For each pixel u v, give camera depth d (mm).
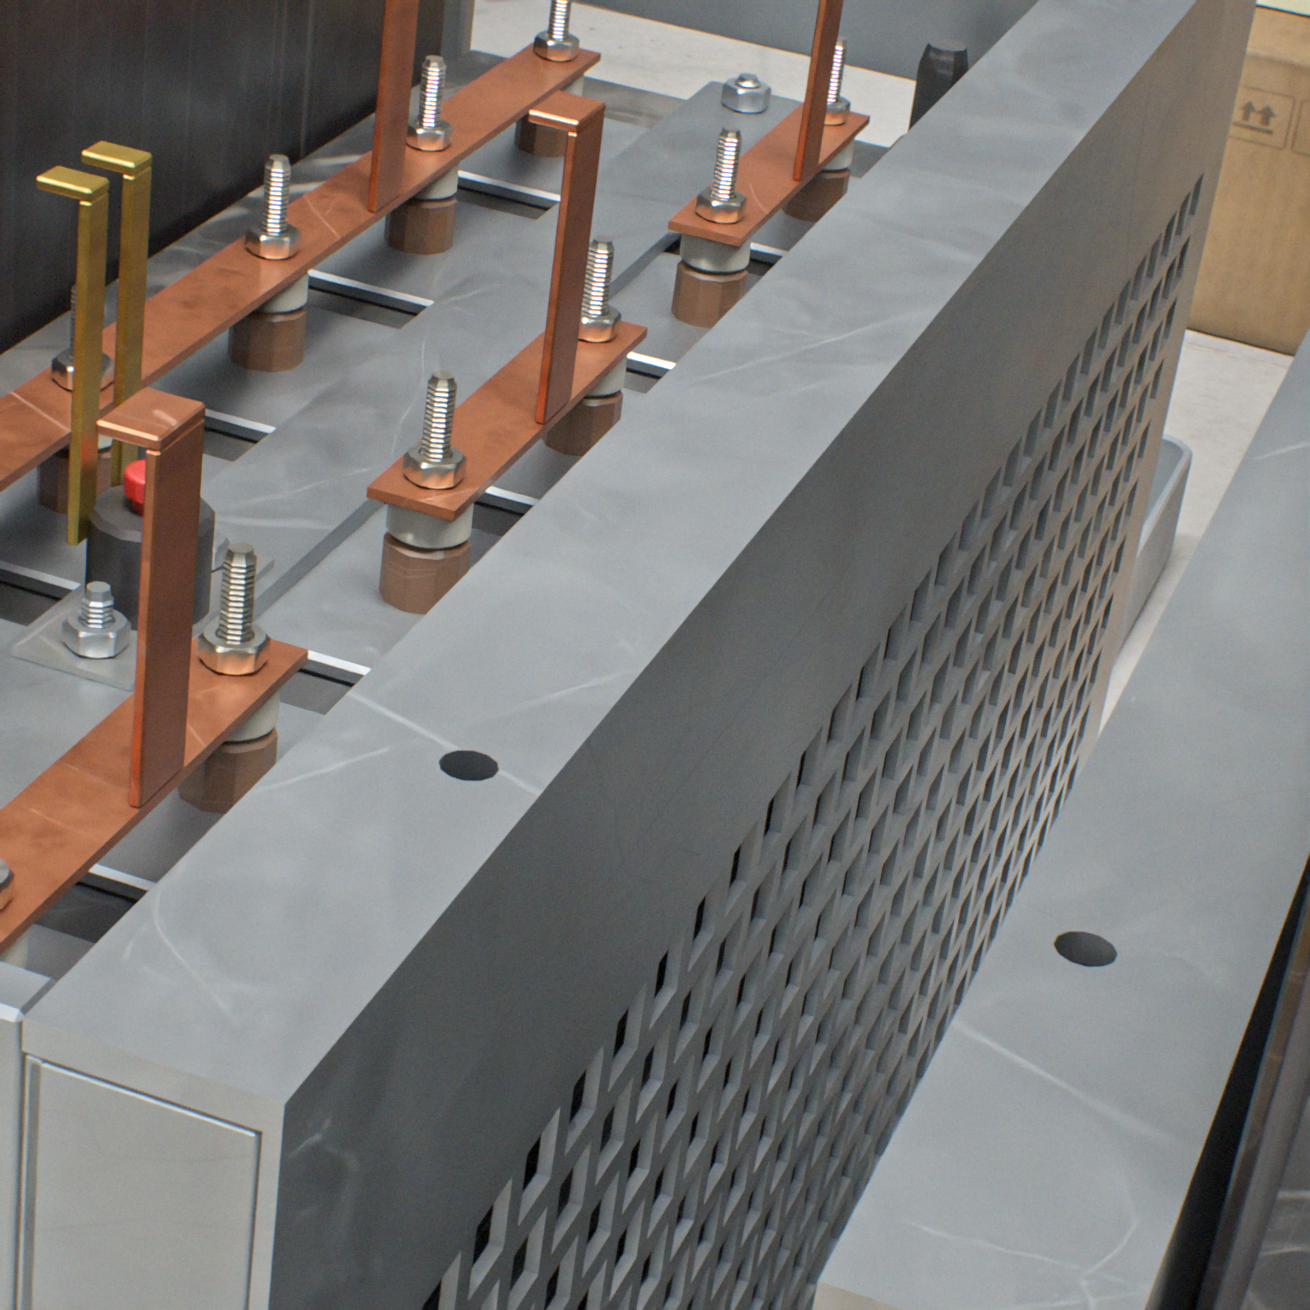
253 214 530
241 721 348
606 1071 317
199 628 390
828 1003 428
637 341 453
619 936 307
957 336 388
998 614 478
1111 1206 227
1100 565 578
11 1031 232
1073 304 467
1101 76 461
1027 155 426
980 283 393
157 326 435
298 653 360
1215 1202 284
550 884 278
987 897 559
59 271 484
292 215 477
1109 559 586
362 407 453
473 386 464
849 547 361
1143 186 501
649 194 542
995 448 436
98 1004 234
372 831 259
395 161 484
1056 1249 222
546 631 293
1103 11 490
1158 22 489
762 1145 415
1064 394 489
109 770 333
